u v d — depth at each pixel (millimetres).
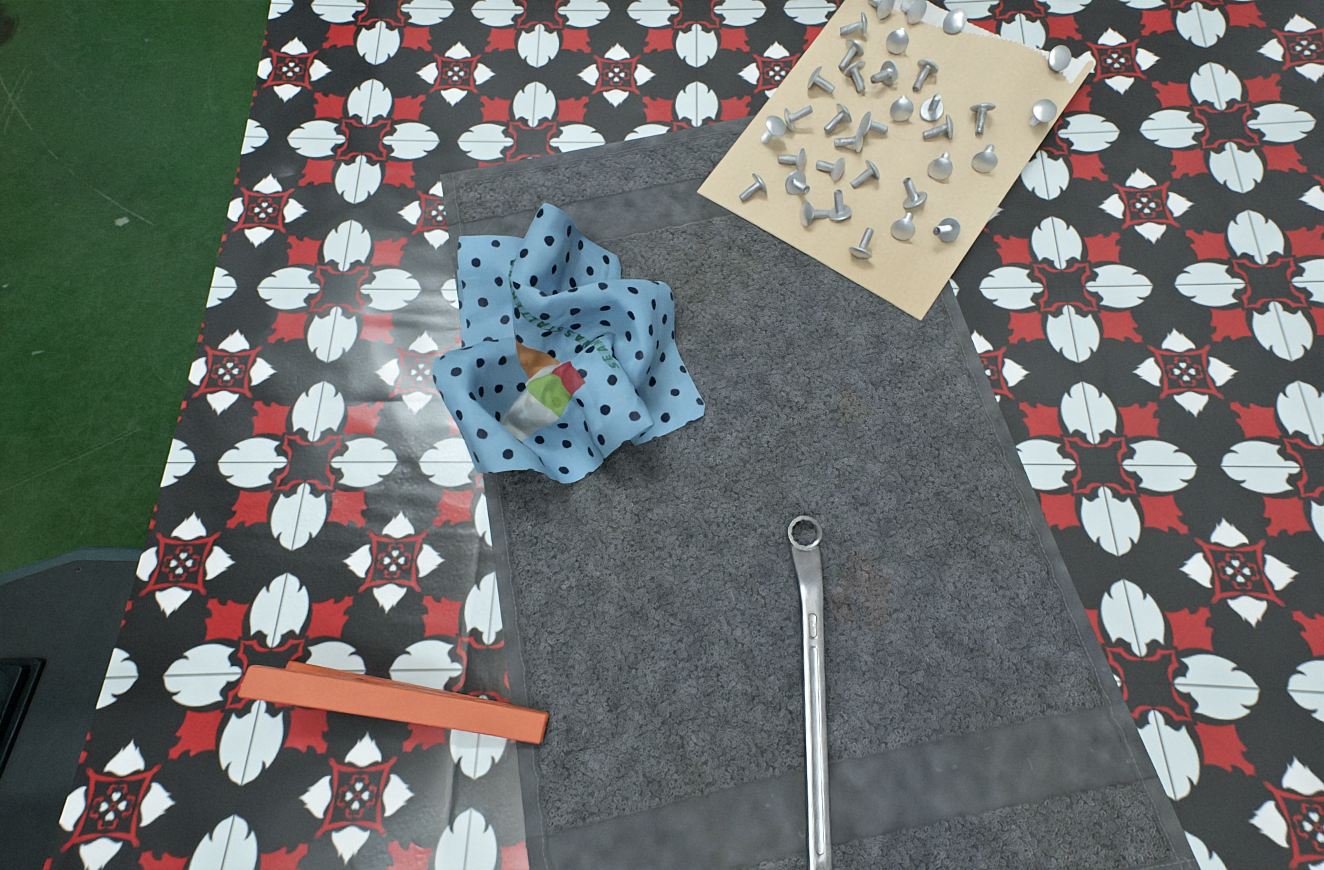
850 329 459
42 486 1242
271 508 433
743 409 443
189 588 419
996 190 485
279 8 557
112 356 1317
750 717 386
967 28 535
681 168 502
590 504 425
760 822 370
